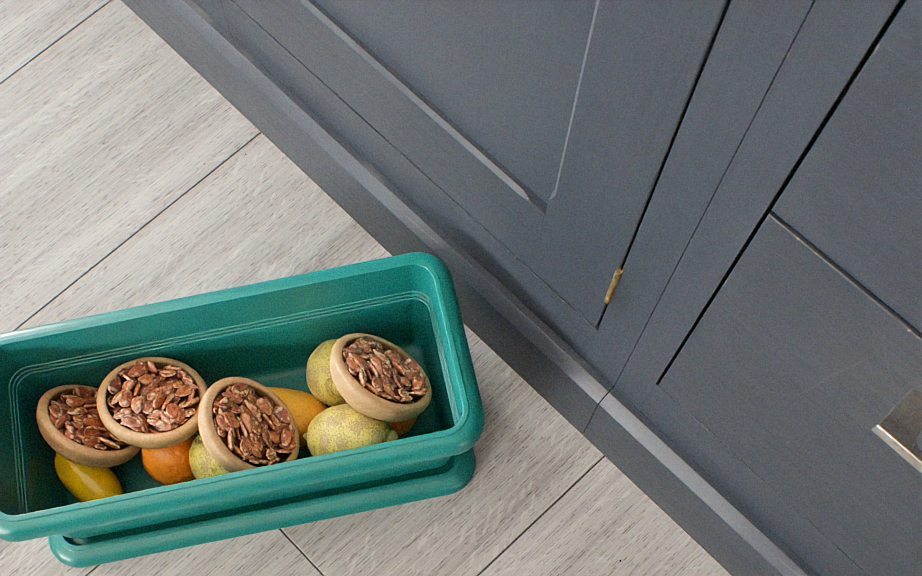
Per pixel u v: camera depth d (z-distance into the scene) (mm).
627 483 978
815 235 527
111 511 823
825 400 634
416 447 825
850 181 479
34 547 987
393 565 966
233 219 1081
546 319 900
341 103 914
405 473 967
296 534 979
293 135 1030
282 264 1063
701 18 478
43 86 1142
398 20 733
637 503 972
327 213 1078
